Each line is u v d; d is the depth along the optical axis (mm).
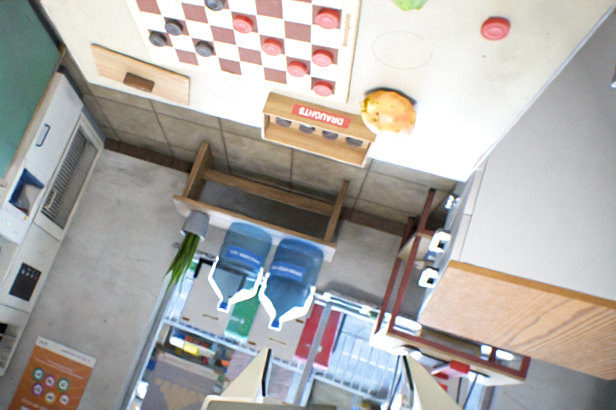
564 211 1289
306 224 3335
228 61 890
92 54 1062
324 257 3063
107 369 3308
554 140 1344
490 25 621
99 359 3332
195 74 989
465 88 755
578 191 1293
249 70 893
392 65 766
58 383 3328
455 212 1672
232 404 216
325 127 920
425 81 772
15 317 3274
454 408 222
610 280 1219
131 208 3554
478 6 615
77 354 3354
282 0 708
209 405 217
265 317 3295
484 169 1390
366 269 3207
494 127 814
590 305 1228
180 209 3222
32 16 2342
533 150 1351
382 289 3163
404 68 762
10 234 2867
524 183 1335
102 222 3563
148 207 3536
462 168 958
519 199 1327
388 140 960
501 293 1371
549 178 1321
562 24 597
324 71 820
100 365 3322
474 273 1307
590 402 2844
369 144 963
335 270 3235
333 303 3205
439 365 2699
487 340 1887
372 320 3255
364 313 3222
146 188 3573
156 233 3481
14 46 2294
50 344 3401
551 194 1309
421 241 2675
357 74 814
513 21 617
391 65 766
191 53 908
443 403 226
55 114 2907
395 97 802
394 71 776
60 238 3493
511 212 1323
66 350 3368
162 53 942
